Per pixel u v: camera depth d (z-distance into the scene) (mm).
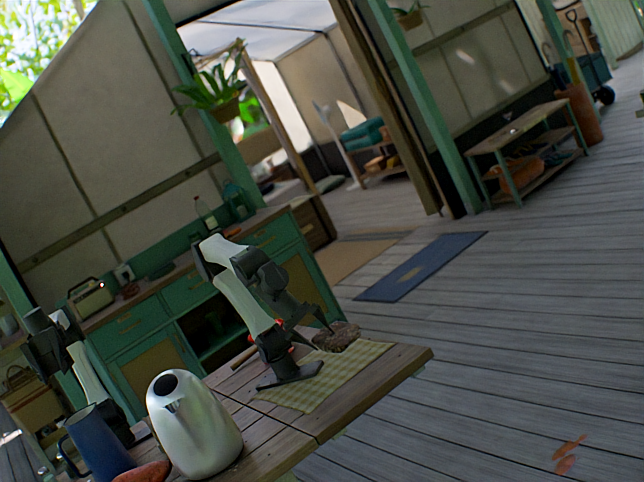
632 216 3734
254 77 6857
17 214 3832
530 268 3790
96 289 3562
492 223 4814
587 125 5321
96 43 4074
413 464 2603
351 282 5101
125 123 4153
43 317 1691
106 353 3383
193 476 1561
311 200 6411
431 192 5359
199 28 7684
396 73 5085
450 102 5298
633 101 6025
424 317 3879
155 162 4236
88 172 4039
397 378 1644
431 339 3573
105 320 3379
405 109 5099
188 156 4327
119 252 4109
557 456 2223
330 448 3015
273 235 3834
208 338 3874
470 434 2608
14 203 3824
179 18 4323
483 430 2590
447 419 2790
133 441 1972
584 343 2801
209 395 1593
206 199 4380
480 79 5474
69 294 3559
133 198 4157
